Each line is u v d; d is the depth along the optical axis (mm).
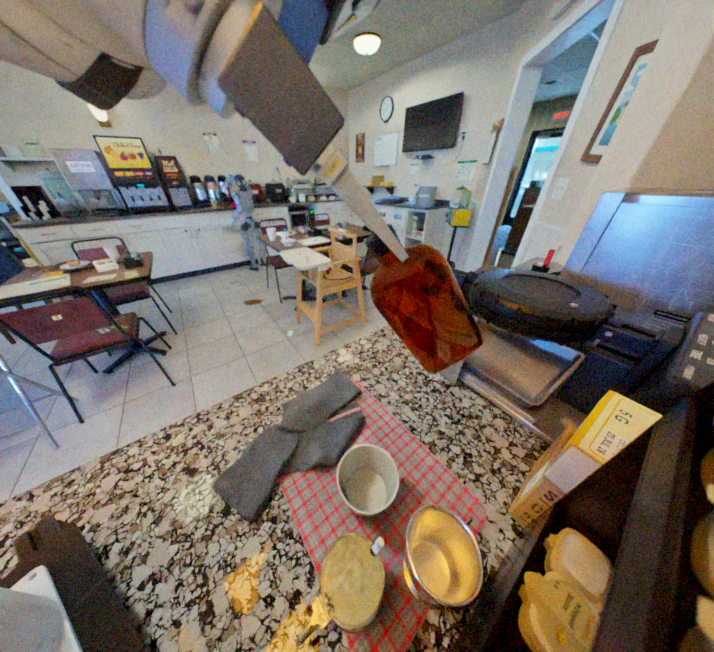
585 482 198
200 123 3233
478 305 430
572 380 395
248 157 3718
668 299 412
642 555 88
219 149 3469
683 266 388
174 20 103
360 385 484
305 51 134
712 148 733
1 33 109
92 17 111
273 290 3032
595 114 1225
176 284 3248
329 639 220
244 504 300
